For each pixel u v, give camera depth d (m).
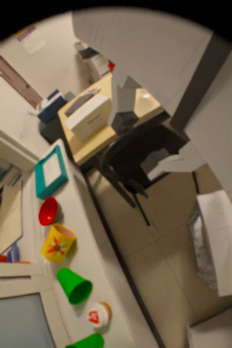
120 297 0.665
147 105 0.428
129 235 1.070
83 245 0.413
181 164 0.068
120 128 0.093
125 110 0.086
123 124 0.088
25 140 0.680
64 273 0.350
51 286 0.406
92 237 0.423
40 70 1.460
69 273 0.349
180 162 0.068
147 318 0.740
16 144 0.603
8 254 0.582
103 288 0.342
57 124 0.928
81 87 1.985
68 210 0.490
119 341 0.274
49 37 1.084
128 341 0.266
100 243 0.858
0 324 0.206
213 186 0.901
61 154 0.630
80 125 0.448
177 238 0.909
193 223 0.763
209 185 0.917
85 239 0.417
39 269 0.441
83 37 0.051
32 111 1.032
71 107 0.615
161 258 0.912
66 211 0.493
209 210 0.447
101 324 0.267
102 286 0.345
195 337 0.514
